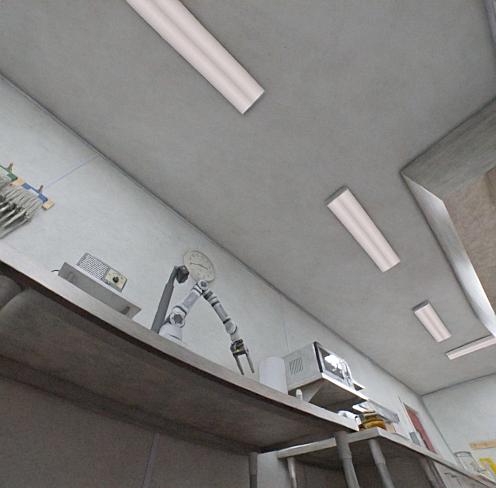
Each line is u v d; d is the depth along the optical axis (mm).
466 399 4391
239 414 943
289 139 1949
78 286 1134
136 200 2026
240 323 2042
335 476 1653
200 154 2040
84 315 536
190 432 1053
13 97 1625
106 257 1468
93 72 1667
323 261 2669
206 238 2482
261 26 1502
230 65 1598
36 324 621
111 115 1853
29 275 458
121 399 907
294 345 2440
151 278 1643
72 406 879
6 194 1103
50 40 1546
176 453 1040
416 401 4519
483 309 2564
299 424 1023
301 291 2943
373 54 1562
